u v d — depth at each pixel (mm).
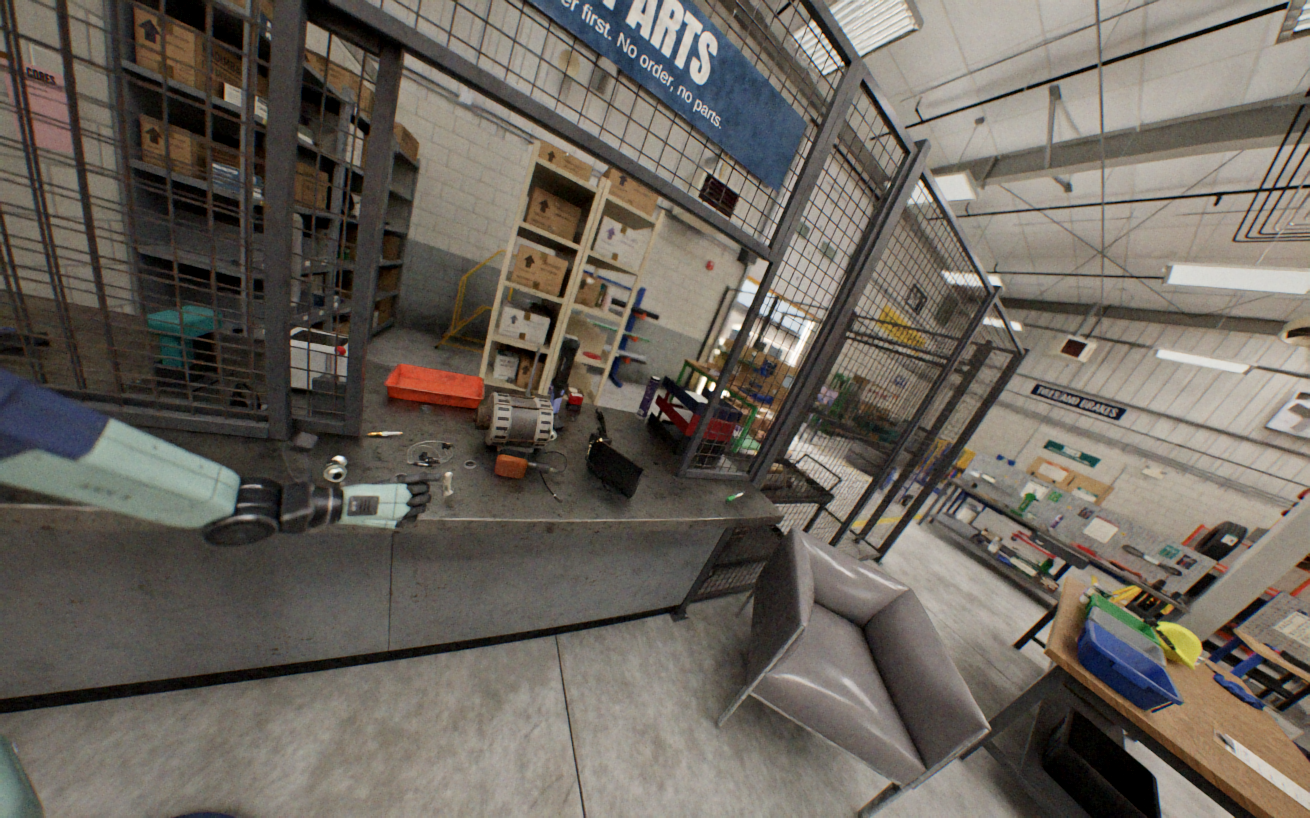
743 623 1785
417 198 3627
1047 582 3489
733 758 1131
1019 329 7866
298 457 599
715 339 6456
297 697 839
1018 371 8795
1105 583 5578
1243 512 5338
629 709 1174
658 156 4573
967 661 2107
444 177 3649
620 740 1068
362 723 852
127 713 669
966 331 1748
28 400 205
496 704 1032
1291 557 2353
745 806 1003
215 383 679
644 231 4979
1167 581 2935
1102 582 5562
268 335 538
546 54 3524
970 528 4418
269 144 439
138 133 1158
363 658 966
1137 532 3173
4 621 510
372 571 828
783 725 1310
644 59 591
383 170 542
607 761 999
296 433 652
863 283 1146
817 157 855
